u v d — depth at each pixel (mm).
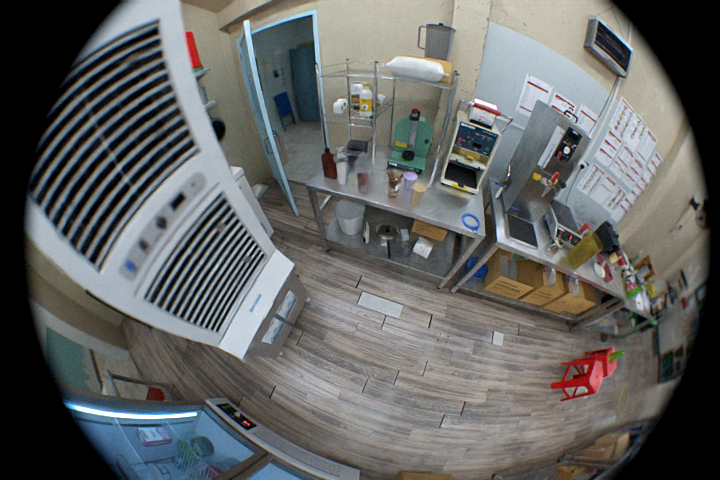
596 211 977
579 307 1064
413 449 827
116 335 795
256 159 2186
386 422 979
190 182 420
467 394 1061
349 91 1164
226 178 562
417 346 1325
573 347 1085
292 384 1126
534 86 684
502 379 1086
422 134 1143
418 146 1227
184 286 484
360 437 904
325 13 730
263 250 904
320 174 1232
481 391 1057
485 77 826
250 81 1156
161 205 342
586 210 1052
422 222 1551
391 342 1350
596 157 700
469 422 912
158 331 1146
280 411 982
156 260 356
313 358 1262
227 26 738
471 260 1525
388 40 853
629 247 837
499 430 807
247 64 971
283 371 1180
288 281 1050
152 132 300
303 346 1312
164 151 349
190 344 1168
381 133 1517
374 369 1228
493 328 1364
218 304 687
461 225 987
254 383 1088
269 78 2523
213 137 441
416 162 1244
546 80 596
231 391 1007
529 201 891
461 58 734
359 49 961
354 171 1249
